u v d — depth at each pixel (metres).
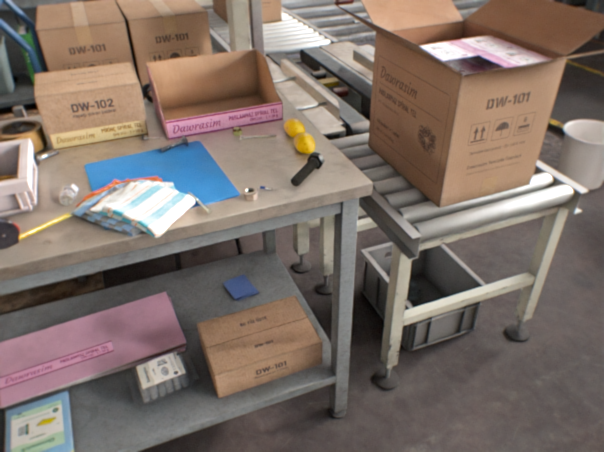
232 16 1.862
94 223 0.986
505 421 1.557
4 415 1.373
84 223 0.987
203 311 1.672
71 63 1.913
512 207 1.384
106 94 1.205
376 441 1.511
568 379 1.677
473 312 1.798
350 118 1.851
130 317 1.632
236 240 2.155
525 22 1.398
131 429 1.331
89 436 1.318
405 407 1.602
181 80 1.402
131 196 0.997
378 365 1.735
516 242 2.269
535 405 1.601
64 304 1.712
